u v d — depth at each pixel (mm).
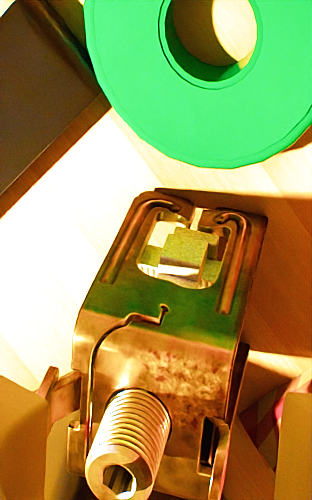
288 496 114
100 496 204
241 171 249
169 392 211
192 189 255
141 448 201
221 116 235
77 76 240
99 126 253
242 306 220
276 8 221
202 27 237
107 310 213
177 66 232
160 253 241
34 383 292
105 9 230
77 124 254
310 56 224
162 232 262
